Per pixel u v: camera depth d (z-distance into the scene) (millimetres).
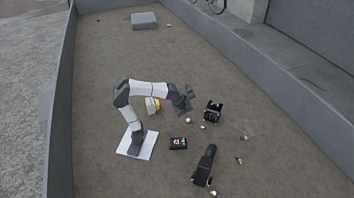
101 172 1013
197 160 1077
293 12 3329
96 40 2201
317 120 1084
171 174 1015
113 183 970
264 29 3796
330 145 1029
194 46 2052
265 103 1415
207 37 2119
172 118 1307
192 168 1041
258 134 1205
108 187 952
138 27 2364
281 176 990
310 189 925
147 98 1321
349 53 2608
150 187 960
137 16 2534
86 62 1838
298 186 942
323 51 3010
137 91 860
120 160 1072
